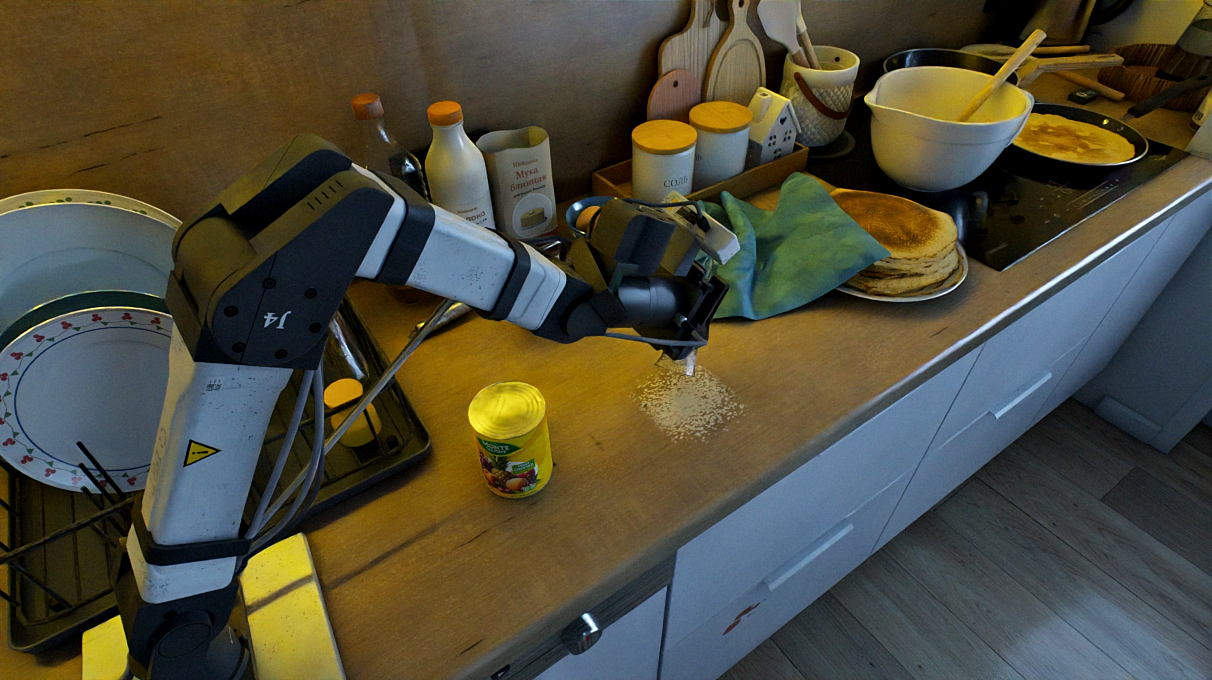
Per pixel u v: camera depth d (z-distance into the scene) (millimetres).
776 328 853
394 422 717
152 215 657
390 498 679
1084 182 1089
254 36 707
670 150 952
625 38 976
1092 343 1466
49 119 649
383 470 679
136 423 640
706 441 722
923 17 1362
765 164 1083
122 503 541
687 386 783
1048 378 1312
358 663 559
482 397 645
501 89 909
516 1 849
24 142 648
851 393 767
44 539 518
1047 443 1799
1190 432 1812
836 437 749
